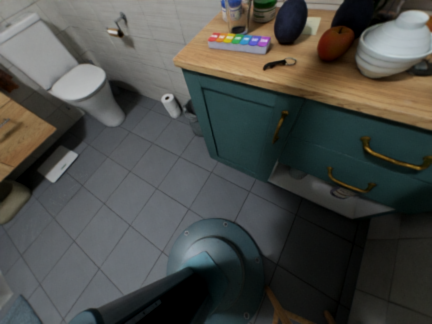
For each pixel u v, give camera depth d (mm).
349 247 859
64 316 923
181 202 1125
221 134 804
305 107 430
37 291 1008
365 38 323
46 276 1042
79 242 1111
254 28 526
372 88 344
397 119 324
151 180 1243
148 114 1587
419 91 323
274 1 488
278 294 820
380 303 628
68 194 1309
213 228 971
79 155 1489
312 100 404
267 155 724
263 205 1029
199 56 503
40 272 1060
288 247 905
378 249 756
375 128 378
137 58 1250
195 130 1283
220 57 483
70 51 1451
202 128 841
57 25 1315
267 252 910
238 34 478
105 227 1131
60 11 1269
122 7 924
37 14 1094
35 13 1086
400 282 593
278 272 861
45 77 1258
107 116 1439
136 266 985
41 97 1410
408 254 613
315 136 493
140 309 350
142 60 1238
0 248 1187
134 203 1179
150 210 1135
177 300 495
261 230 966
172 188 1184
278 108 480
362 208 790
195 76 553
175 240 1018
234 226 957
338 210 853
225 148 910
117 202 1205
